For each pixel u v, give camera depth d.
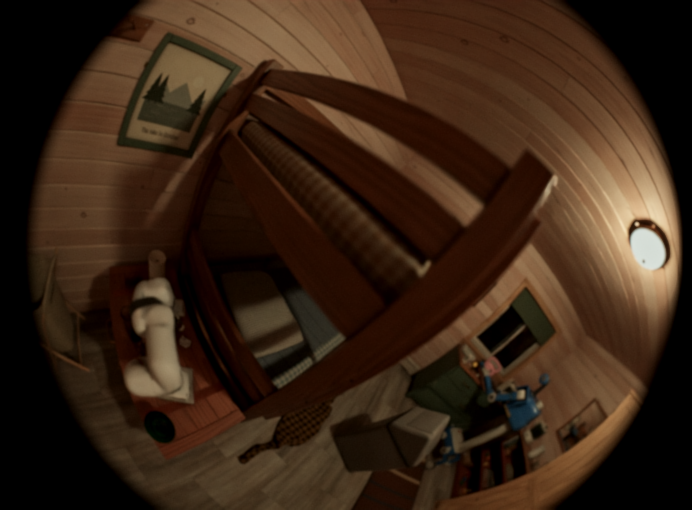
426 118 0.268
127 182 0.373
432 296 0.261
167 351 0.221
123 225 0.446
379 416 1.407
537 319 1.496
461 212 1.981
